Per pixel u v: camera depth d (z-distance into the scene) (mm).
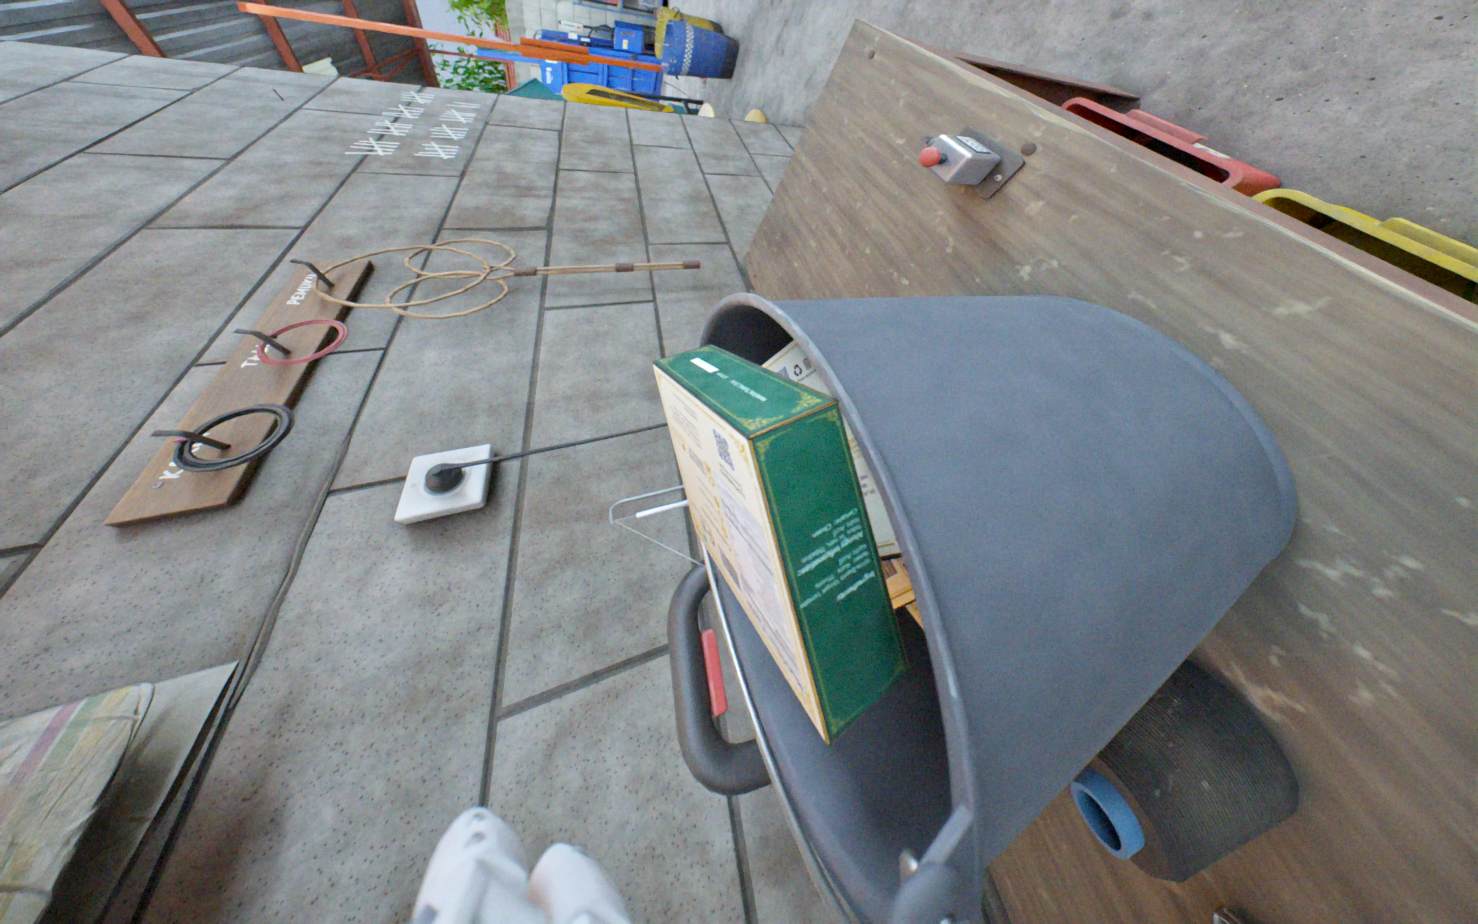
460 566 502
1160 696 250
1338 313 221
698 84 4309
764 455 138
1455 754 190
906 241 521
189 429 529
